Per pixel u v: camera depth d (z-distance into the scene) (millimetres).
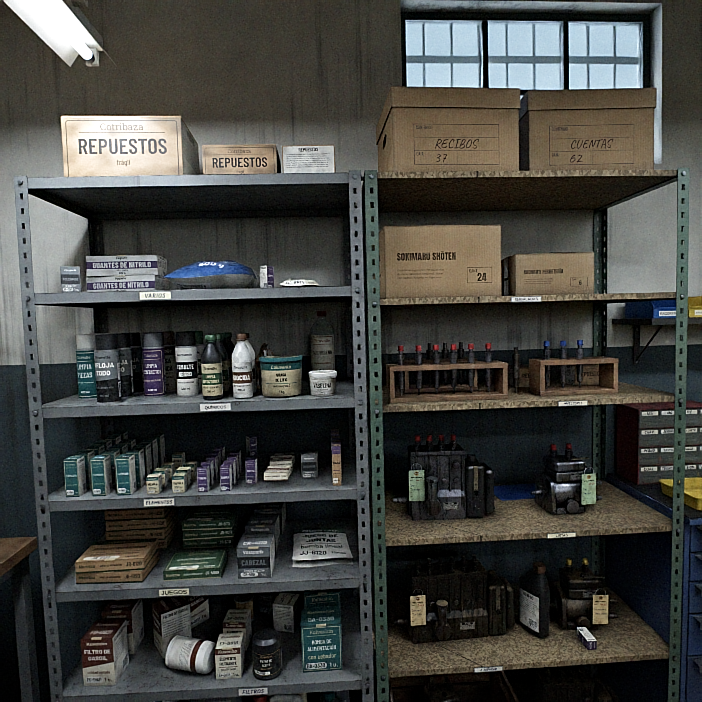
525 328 1919
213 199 1655
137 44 1782
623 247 1918
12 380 1834
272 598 1851
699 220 1927
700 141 1907
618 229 1913
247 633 1653
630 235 1916
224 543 1695
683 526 1536
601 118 1492
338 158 1843
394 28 1823
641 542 1749
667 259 1930
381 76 1832
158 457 1708
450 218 1878
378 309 1421
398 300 1426
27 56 1765
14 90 1770
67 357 1839
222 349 1535
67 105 1783
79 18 1272
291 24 1804
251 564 1480
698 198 1921
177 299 1394
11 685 1906
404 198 1645
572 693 1693
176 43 1788
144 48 1784
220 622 1799
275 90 1816
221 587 1453
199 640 1556
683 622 1551
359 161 1847
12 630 1892
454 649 1589
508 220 1889
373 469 1450
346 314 1875
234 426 1886
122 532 1677
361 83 1830
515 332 1918
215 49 1796
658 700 1673
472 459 1631
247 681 1498
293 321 1872
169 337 1651
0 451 1848
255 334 1868
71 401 1496
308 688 1486
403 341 1898
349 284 1868
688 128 1902
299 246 1856
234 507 1801
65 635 1904
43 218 1803
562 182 1492
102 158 1451
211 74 1801
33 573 1883
